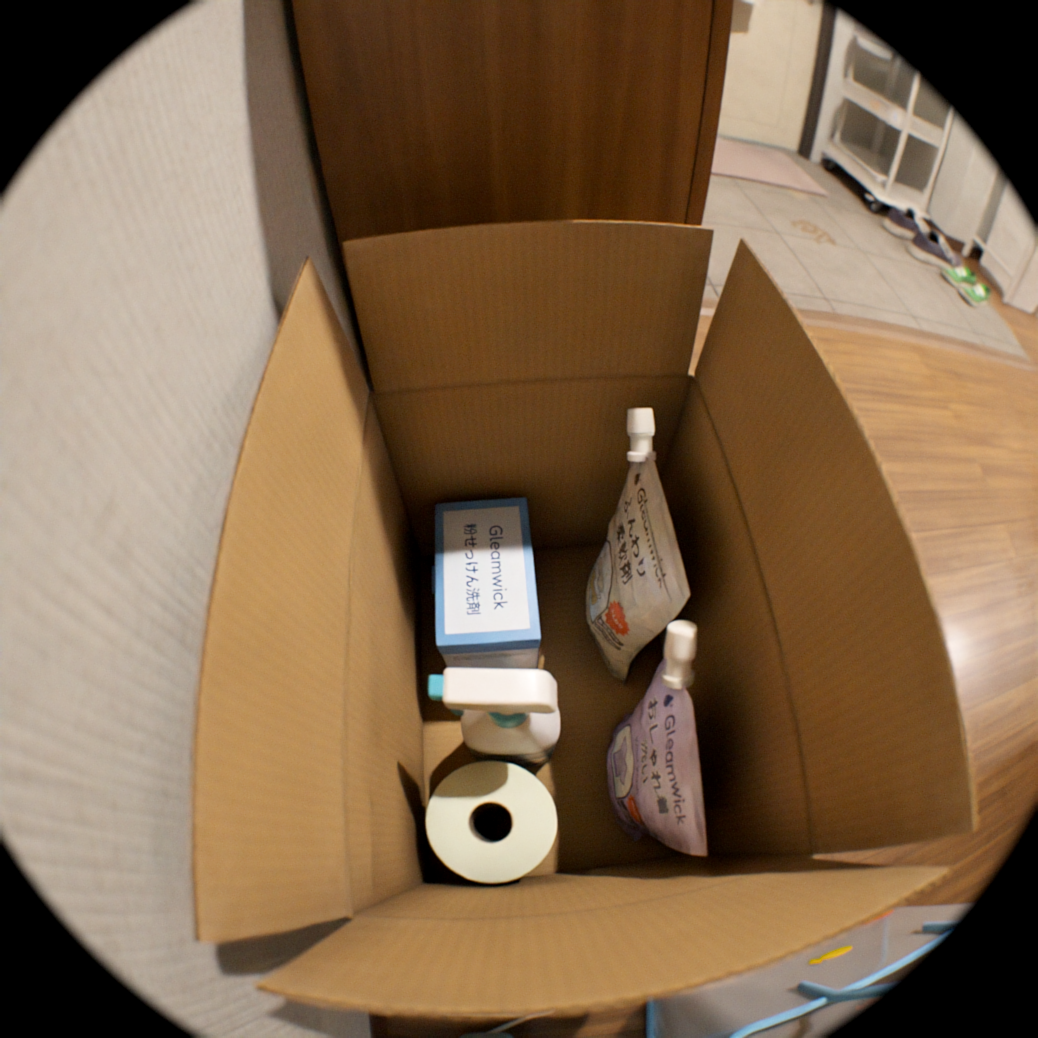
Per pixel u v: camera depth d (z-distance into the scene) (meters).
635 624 0.476
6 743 0.098
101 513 0.171
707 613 0.463
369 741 0.354
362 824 0.303
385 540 0.483
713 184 1.319
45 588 0.134
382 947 0.185
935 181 1.193
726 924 0.171
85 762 0.138
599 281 0.382
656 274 0.377
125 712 0.172
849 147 1.430
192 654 0.235
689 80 0.319
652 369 0.449
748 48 1.252
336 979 0.138
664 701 0.382
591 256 0.366
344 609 0.338
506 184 0.418
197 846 0.144
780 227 1.188
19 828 0.091
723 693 0.424
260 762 0.204
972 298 1.069
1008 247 1.048
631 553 0.470
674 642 0.362
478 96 0.342
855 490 0.243
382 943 0.191
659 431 0.518
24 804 0.098
